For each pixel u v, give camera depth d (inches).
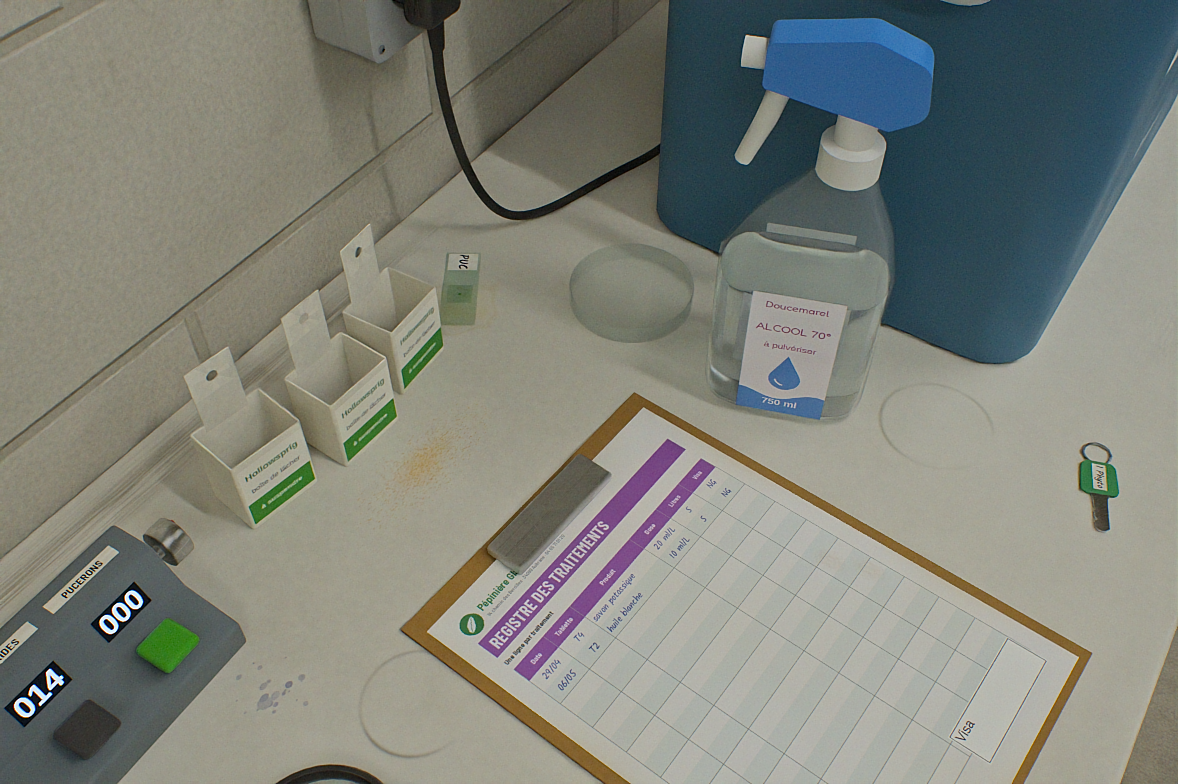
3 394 24.99
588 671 24.62
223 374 25.83
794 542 26.81
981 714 24.00
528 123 37.84
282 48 27.63
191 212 27.38
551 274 33.04
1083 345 31.20
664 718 23.92
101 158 24.50
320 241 32.03
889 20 25.60
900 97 22.57
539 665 24.71
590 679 24.50
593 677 24.53
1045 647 25.04
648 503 27.54
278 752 23.58
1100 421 29.43
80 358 26.39
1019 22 23.97
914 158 27.55
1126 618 25.67
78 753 21.94
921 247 29.14
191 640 23.49
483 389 30.12
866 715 23.98
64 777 22.26
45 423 26.35
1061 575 26.40
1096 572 26.46
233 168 27.94
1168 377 30.43
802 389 28.30
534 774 23.27
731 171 31.12
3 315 24.10
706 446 28.70
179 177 26.58
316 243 31.92
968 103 25.81
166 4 24.24
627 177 35.98
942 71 25.67
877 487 28.03
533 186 35.68
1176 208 34.96
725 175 31.33
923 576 26.21
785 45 22.32
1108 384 30.26
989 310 29.24
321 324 27.42
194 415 29.52
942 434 29.14
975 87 25.47
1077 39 23.53
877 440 29.00
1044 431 29.21
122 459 28.58
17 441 25.88
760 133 24.20
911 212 28.62
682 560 26.48
